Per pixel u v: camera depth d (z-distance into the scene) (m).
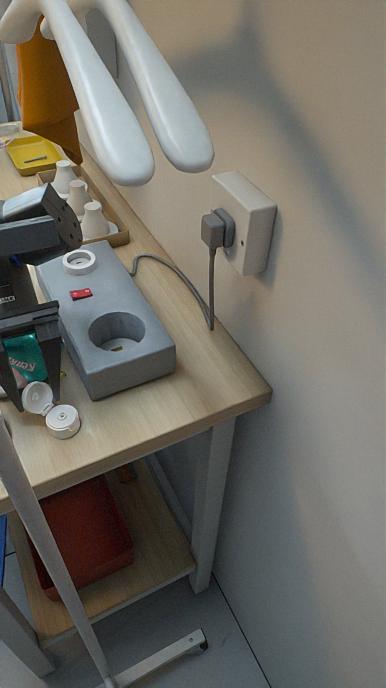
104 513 1.173
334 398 0.528
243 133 0.527
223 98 0.541
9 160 1.071
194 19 0.544
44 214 0.502
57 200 0.527
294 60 0.422
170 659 1.083
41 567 1.074
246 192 0.524
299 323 0.544
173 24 0.589
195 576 1.167
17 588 1.258
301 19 0.400
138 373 0.624
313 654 0.822
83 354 0.603
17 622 0.846
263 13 0.439
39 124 0.714
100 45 0.759
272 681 1.105
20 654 0.952
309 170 0.449
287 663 0.965
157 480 1.267
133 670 1.063
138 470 1.260
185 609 1.238
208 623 1.218
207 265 0.718
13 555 1.315
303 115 0.433
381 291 0.414
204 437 0.758
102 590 1.057
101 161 0.349
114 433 0.594
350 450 0.531
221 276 0.687
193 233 0.727
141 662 1.074
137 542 1.131
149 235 0.890
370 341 0.446
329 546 0.646
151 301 0.764
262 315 0.615
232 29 0.487
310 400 0.574
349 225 0.424
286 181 0.485
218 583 1.281
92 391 0.607
